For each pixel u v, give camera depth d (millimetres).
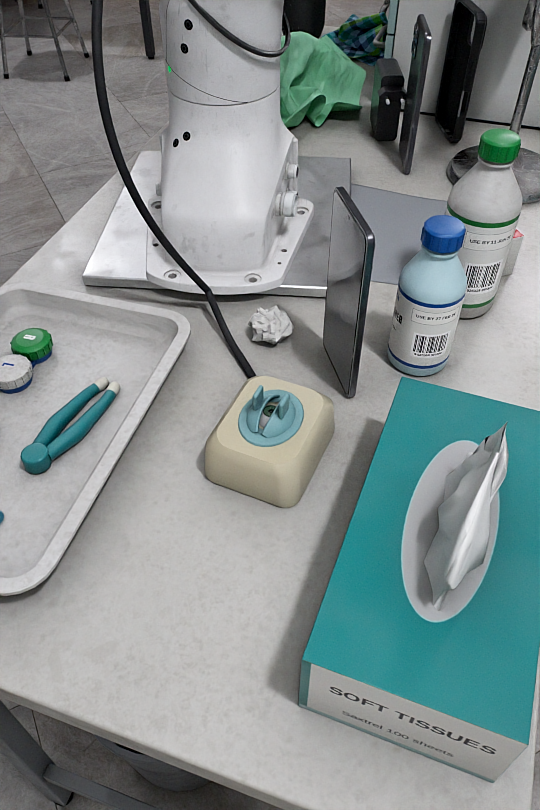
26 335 593
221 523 484
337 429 545
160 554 468
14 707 1130
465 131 909
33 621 435
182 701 399
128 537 477
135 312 616
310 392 519
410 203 782
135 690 404
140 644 423
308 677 359
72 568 461
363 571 380
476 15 771
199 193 625
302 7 1101
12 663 416
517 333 624
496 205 550
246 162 629
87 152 2495
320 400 513
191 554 467
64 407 543
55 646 423
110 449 502
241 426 493
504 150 527
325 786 367
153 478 513
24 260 2022
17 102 2809
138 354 604
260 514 489
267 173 639
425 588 372
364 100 982
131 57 3143
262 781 369
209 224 624
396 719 354
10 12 3609
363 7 3601
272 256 673
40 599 445
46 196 2279
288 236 697
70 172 2391
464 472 401
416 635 354
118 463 523
